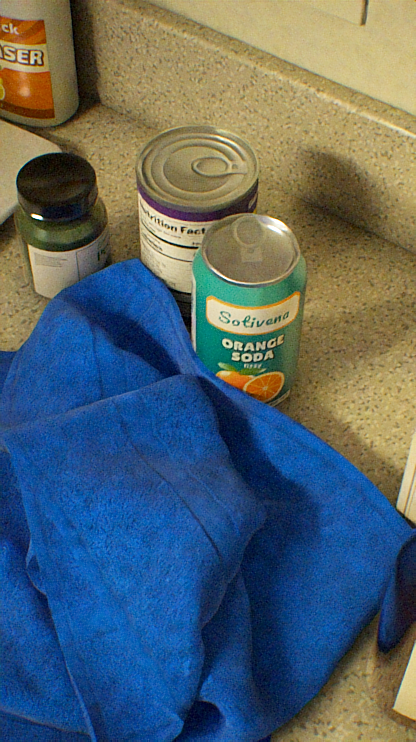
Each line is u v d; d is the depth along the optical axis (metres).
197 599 0.580
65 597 0.606
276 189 0.851
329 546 0.645
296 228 0.826
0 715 0.590
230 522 0.611
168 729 0.566
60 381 0.696
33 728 0.586
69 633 0.598
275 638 0.613
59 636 0.598
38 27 0.818
